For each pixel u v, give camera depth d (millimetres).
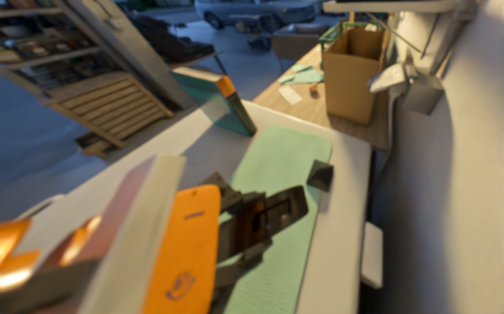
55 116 1522
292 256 205
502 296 104
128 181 99
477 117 155
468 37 194
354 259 203
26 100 1800
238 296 180
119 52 1249
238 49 3157
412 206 273
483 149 141
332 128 497
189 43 1808
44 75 1259
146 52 1184
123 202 87
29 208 842
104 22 981
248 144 365
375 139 454
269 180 290
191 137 390
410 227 267
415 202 264
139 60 1156
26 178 989
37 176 997
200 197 152
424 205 231
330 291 182
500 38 143
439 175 205
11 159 1116
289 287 184
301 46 1782
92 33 1122
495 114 134
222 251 156
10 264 78
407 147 357
